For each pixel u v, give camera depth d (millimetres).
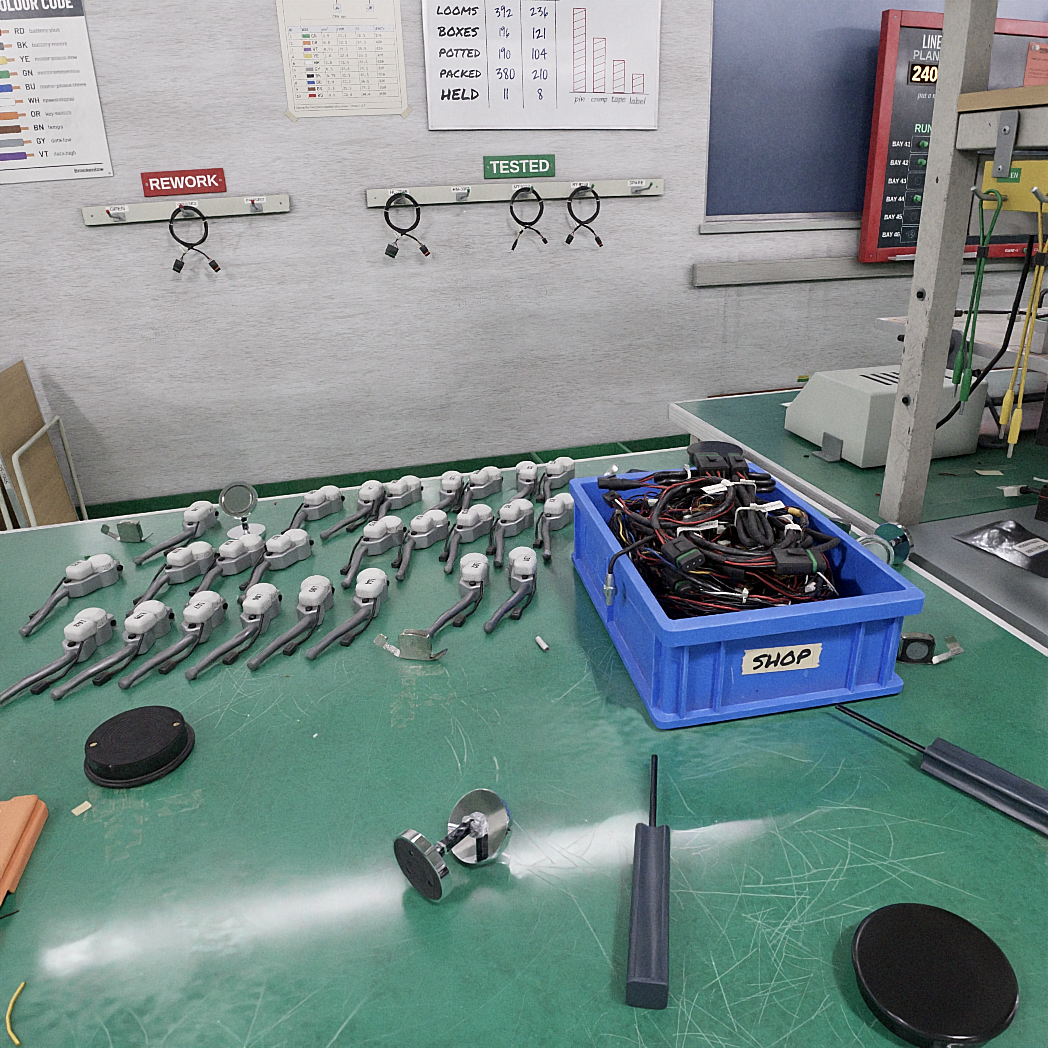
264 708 697
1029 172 732
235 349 2933
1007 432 1352
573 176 3008
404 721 675
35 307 2699
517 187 2950
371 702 702
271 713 690
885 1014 400
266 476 3149
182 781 611
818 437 1288
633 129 2996
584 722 666
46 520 2628
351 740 654
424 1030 420
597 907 493
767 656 642
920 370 927
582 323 3244
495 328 3159
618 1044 410
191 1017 428
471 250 3018
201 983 448
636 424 3485
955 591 845
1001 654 731
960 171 838
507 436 3350
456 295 3069
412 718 679
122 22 2445
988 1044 396
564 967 454
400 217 2906
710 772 603
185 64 2539
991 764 561
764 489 830
